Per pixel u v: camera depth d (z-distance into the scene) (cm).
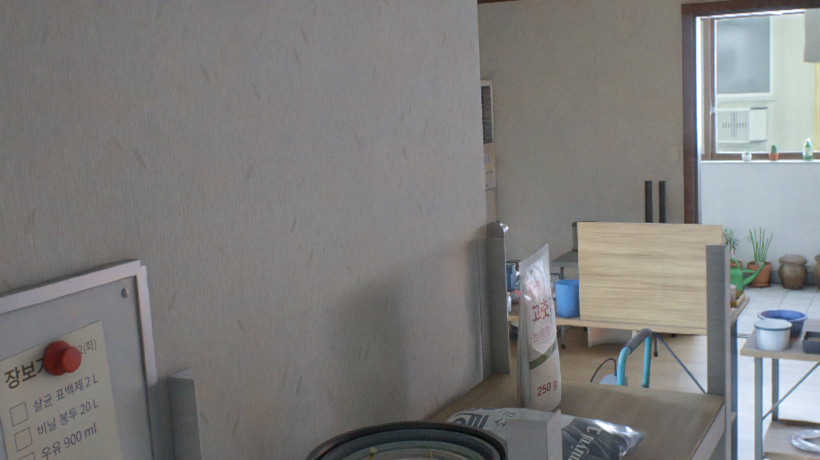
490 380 143.2
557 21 668.5
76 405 76.2
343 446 99.8
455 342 138.5
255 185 97.1
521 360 124.6
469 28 139.8
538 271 127.6
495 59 693.6
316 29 105.8
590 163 674.6
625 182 665.6
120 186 81.1
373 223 117.5
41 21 73.6
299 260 104.1
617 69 655.2
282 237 101.3
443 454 99.8
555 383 128.7
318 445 108.3
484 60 697.5
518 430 70.3
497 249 143.3
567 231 690.5
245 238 95.9
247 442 97.1
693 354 619.3
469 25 139.8
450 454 99.2
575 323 406.2
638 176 660.8
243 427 96.4
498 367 146.5
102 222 79.5
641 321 394.4
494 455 95.1
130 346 81.2
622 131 660.7
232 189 94.0
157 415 83.8
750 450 466.7
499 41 690.0
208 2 90.2
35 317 72.6
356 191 113.9
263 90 97.8
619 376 321.6
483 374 144.7
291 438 103.7
